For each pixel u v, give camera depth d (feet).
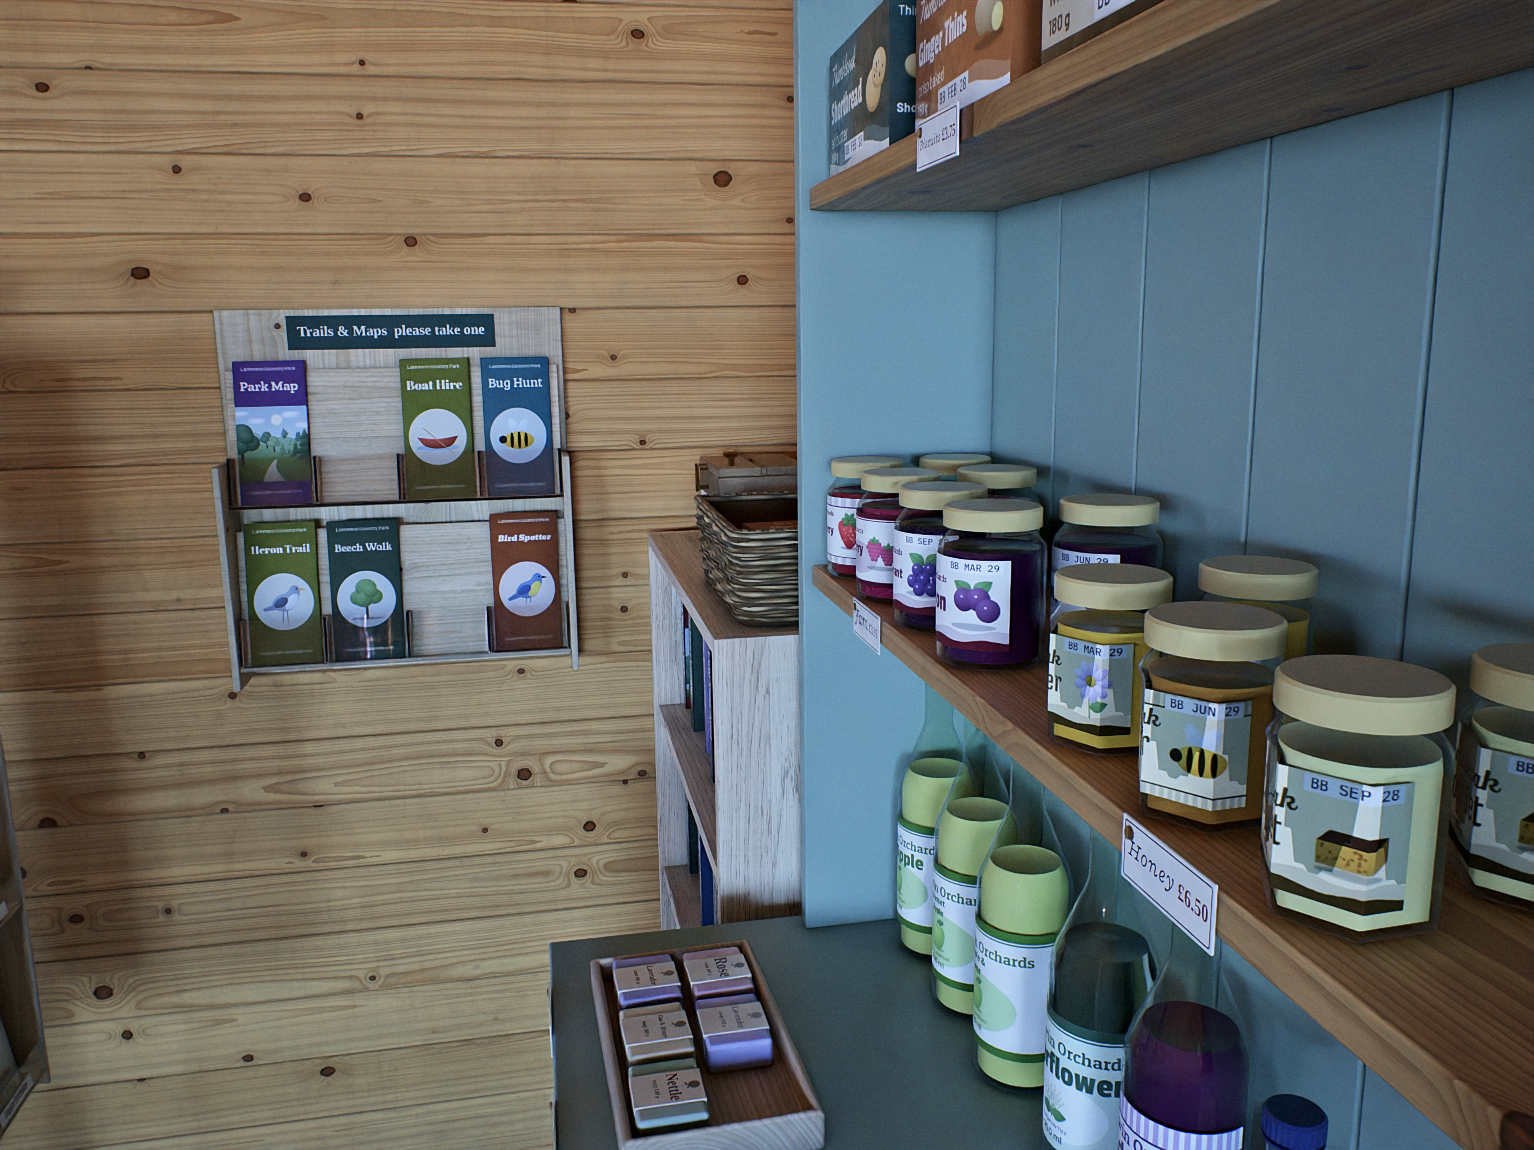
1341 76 1.759
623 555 6.389
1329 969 1.363
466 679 6.351
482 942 6.640
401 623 5.963
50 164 5.535
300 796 6.297
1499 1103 1.125
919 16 2.664
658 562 6.206
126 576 5.930
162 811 6.175
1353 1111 2.226
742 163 6.131
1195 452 2.641
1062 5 1.927
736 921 4.221
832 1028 3.441
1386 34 1.508
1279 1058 2.447
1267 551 2.399
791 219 6.231
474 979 6.676
